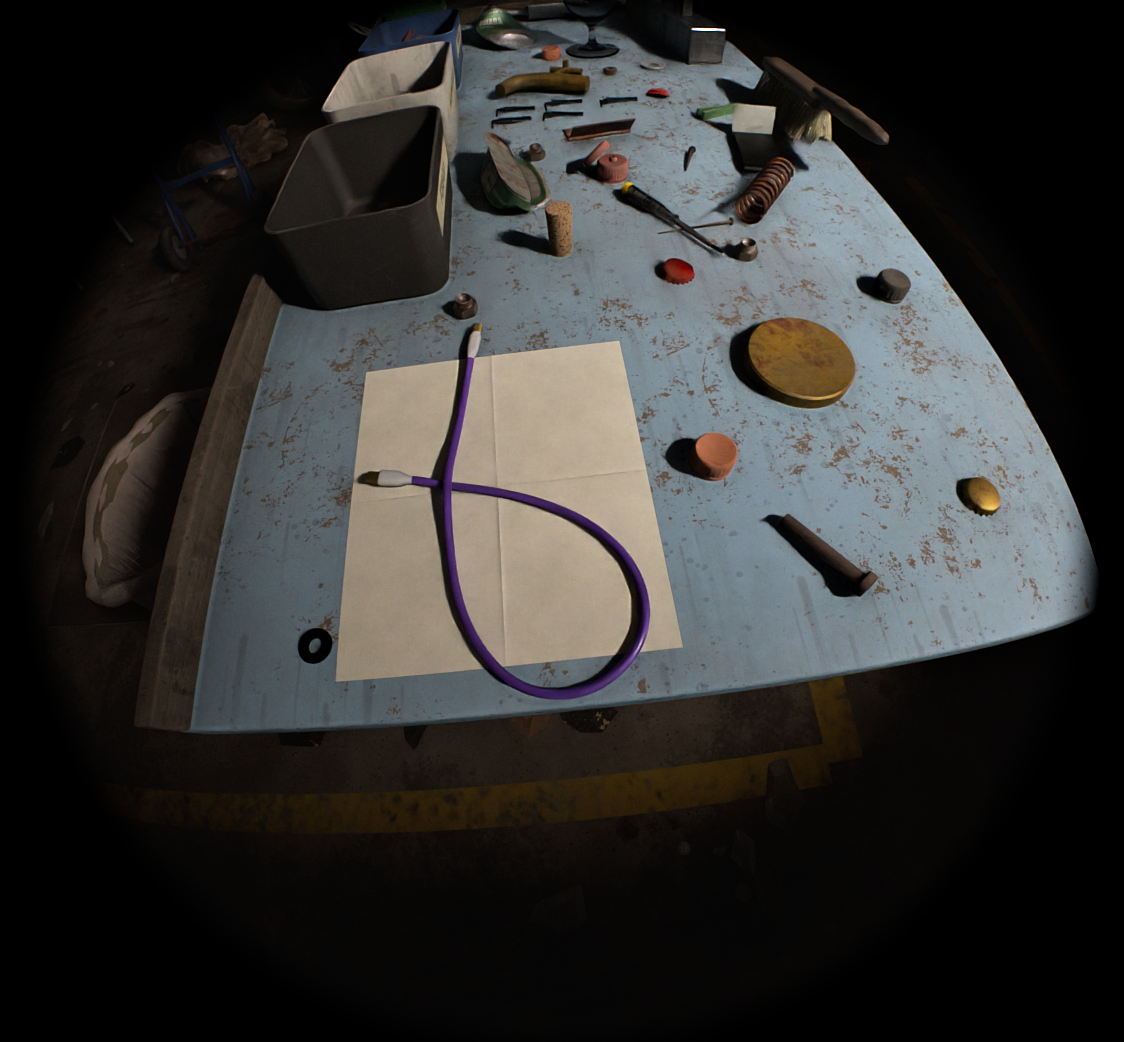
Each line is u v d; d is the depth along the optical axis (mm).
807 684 978
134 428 718
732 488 318
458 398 365
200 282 1732
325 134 426
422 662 280
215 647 292
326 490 337
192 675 278
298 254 357
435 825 907
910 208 1684
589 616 286
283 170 2093
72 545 1245
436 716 268
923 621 271
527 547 308
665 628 280
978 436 324
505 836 894
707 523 308
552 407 355
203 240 1870
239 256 1785
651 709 980
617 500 318
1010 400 337
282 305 432
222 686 281
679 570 296
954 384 346
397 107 448
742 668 268
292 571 312
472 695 272
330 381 383
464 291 419
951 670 961
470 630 281
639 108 564
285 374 391
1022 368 1310
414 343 394
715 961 772
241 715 273
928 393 343
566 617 287
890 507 305
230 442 344
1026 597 271
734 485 319
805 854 840
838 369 342
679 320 387
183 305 1681
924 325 374
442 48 527
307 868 878
